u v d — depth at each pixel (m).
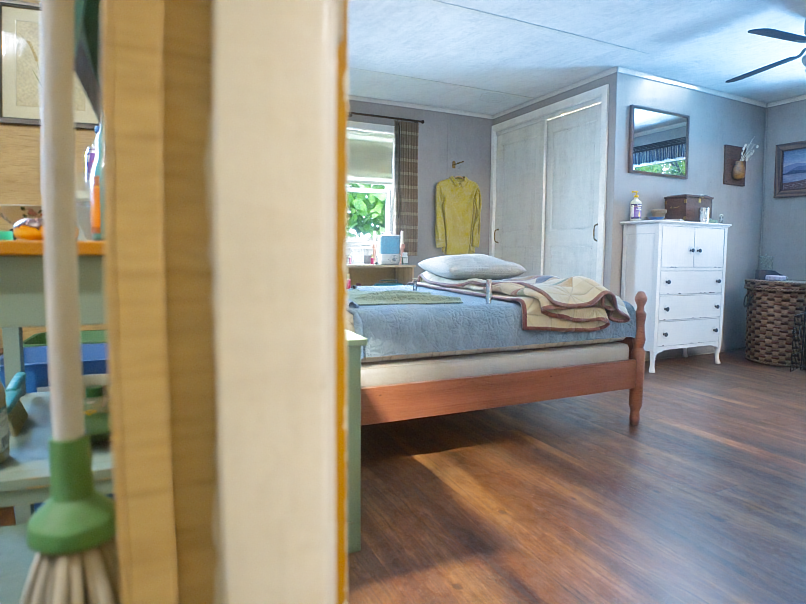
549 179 4.565
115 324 0.269
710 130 4.245
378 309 2.011
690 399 3.014
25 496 0.801
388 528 1.576
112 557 0.424
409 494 1.805
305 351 0.301
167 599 0.288
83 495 0.414
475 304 2.239
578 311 2.307
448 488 1.854
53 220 0.392
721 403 2.930
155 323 0.276
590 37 3.276
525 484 1.890
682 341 3.803
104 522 0.413
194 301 0.287
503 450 2.221
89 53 0.626
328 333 0.342
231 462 0.286
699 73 3.857
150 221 0.271
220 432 0.284
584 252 4.209
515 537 1.529
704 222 3.773
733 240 4.470
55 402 0.404
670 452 2.195
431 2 2.847
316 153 0.295
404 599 1.245
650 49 3.436
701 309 3.864
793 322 3.843
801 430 2.458
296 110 0.288
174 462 0.289
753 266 4.617
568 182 4.354
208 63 0.280
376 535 1.535
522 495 1.802
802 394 3.113
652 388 3.266
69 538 0.393
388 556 1.427
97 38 0.642
